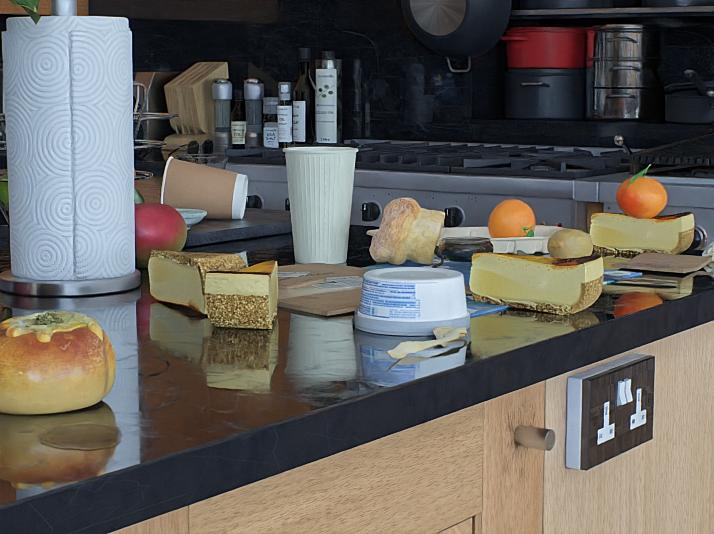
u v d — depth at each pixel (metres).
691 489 1.682
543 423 1.379
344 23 4.110
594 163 3.220
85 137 1.535
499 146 3.795
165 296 1.493
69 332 1.032
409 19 3.867
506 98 3.959
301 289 1.550
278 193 3.532
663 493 1.618
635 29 3.730
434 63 3.958
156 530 0.959
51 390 1.007
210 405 1.046
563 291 1.423
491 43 3.826
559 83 3.869
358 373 1.155
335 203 1.778
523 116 3.903
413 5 3.835
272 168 3.509
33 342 1.016
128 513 0.885
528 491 1.365
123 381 1.125
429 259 1.759
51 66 1.521
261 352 1.240
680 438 1.645
